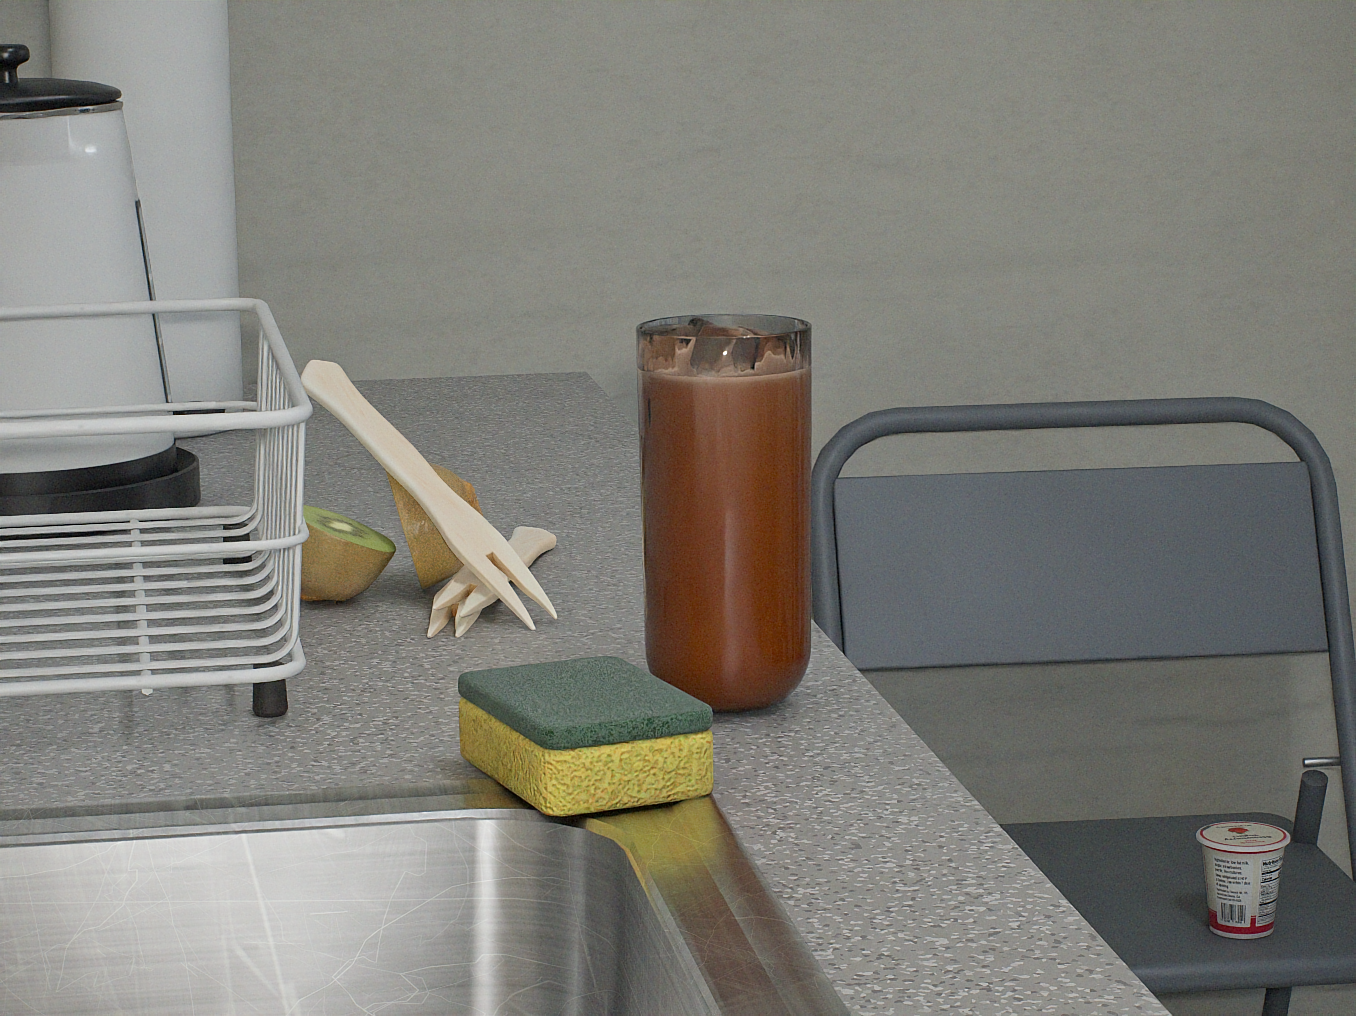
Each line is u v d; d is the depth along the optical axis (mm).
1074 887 2593
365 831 1135
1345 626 2665
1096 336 2837
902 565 2650
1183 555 2674
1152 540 2675
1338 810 2954
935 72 2772
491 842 1141
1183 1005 2965
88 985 1126
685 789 1143
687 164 2753
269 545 1243
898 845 1099
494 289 2746
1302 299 2860
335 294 2726
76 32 1890
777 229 2775
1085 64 2791
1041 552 2664
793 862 1082
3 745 1246
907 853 1090
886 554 2651
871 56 2761
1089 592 2659
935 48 2768
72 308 1561
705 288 2775
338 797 1157
